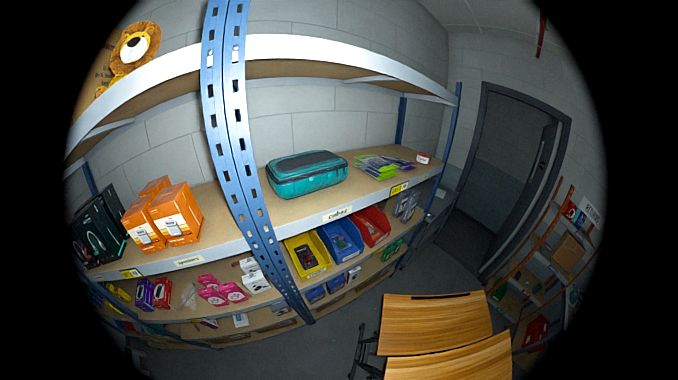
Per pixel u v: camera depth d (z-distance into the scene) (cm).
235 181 24.3
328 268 63.4
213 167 52.8
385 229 83.3
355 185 52.5
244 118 20.5
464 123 113.9
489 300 77.7
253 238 31.9
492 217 174.6
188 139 41.4
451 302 46.4
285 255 70.1
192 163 46.3
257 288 49.0
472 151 114.6
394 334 39.7
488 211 181.4
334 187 51.1
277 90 53.2
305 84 56.3
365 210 94.6
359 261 70.4
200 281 37.5
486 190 181.1
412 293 125.5
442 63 94.5
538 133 74.8
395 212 94.9
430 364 19.6
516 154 119.9
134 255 14.8
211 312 36.5
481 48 59.2
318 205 42.6
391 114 92.1
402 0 45.5
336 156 52.0
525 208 77.9
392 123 96.5
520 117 96.1
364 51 24.3
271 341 81.5
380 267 104.5
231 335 50.0
